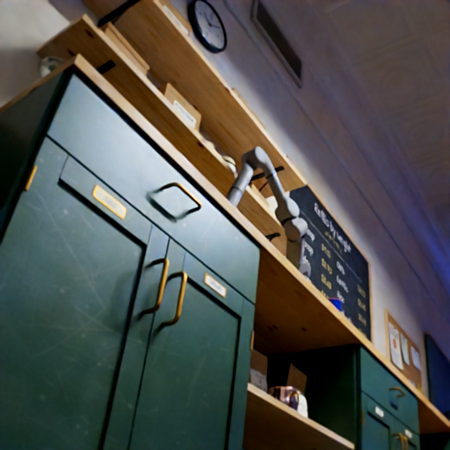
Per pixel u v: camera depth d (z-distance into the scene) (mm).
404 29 3431
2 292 746
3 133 1018
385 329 3570
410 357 3906
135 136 1102
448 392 4626
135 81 1556
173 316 1058
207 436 1058
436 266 5487
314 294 1634
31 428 732
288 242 1892
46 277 829
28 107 1007
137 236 1028
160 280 1001
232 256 1305
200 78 1972
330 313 1722
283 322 1818
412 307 4349
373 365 1954
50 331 808
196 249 1184
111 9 1759
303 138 3168
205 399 1084
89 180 956
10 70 1410
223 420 1116
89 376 849
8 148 945
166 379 1002
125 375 907
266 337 1942
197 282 1155
